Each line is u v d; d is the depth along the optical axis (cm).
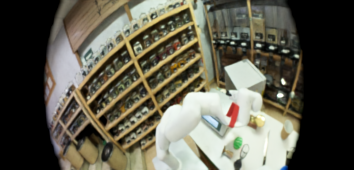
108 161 100.4
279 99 88.3
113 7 99.4
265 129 45.6
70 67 92.1
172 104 172.7
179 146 84.5
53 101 73.8
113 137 145.9
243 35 108.3
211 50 214.4
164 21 148.4
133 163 146.5
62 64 79.6
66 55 81.9
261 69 106.3
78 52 96.0
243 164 41.8
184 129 33.4
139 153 160.4
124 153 149.4
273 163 26.3
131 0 116.6
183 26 135.2
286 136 25.2
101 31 109.5
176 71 155.6
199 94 38.4
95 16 89.4
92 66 96.0
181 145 84.4
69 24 65.9
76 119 97.9
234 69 109.9
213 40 166.0
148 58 156.0
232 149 53.9
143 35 141.1
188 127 32.6
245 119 30.1
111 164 103.9
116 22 117.4
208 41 203.1
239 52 168.4
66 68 87.0
